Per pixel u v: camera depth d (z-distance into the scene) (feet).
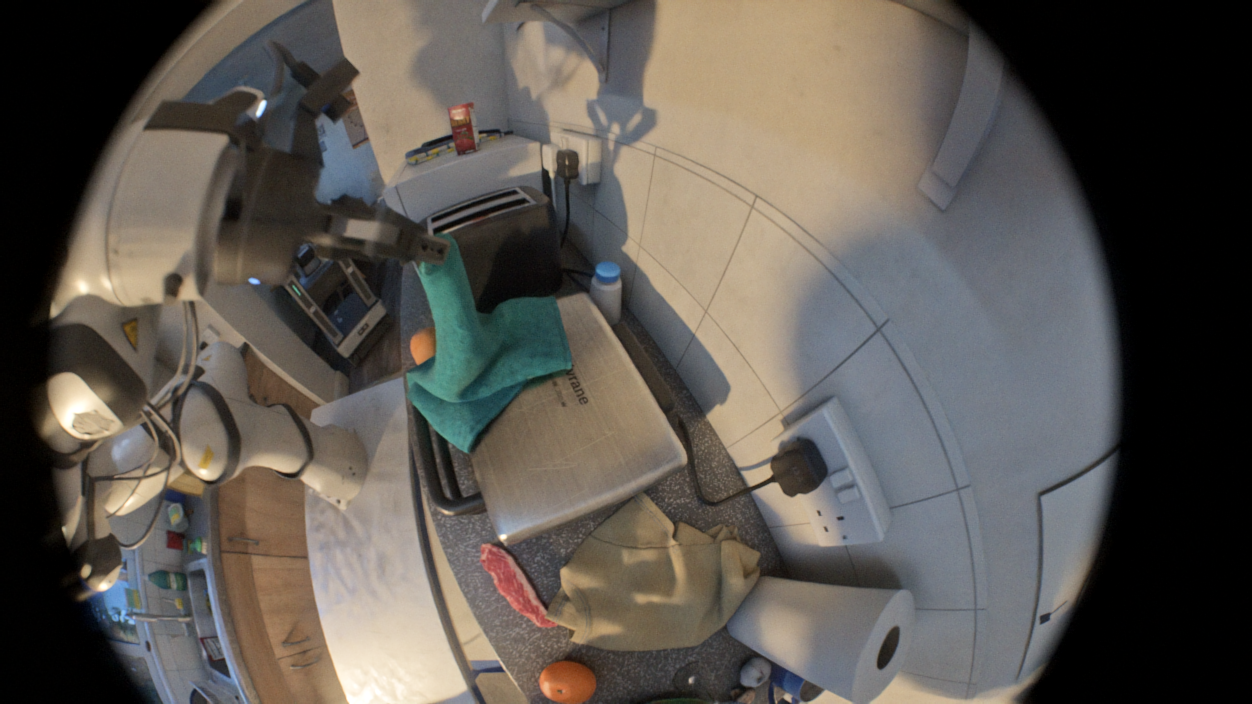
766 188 0.485
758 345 0.794
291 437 0.769
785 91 0.222
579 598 0.847
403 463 1.403
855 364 0.448
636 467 0.822
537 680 0.662
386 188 1.027
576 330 1.065
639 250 1.210
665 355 1.428
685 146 0.628
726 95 0.359
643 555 0.958
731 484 1.110
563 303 1.135
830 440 0.504
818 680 0.215
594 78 0.679
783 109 0.268
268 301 3.268
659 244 1.051
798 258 0.503
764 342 0.762
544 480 0.799
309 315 3.160
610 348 1.027
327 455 1.035
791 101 0.233
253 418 0.504
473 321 0.726
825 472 0.513
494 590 0.881
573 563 0.900
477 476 0.808
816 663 0.256
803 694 0.335
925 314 0.221
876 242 0.278
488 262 1.183
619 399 0.930
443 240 0.563
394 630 0.867
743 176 0.526
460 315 0.688
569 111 1.010
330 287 3.384
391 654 0.767
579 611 0.804
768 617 0.566
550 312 1.091
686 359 1.258
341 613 0.824
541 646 0.759
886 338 0.335
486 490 0.780
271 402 2.186
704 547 0.932
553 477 0.804
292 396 2.758
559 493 0.781
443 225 1.057
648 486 0.822
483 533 1.002
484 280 1.260
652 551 0.959
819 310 0.511
